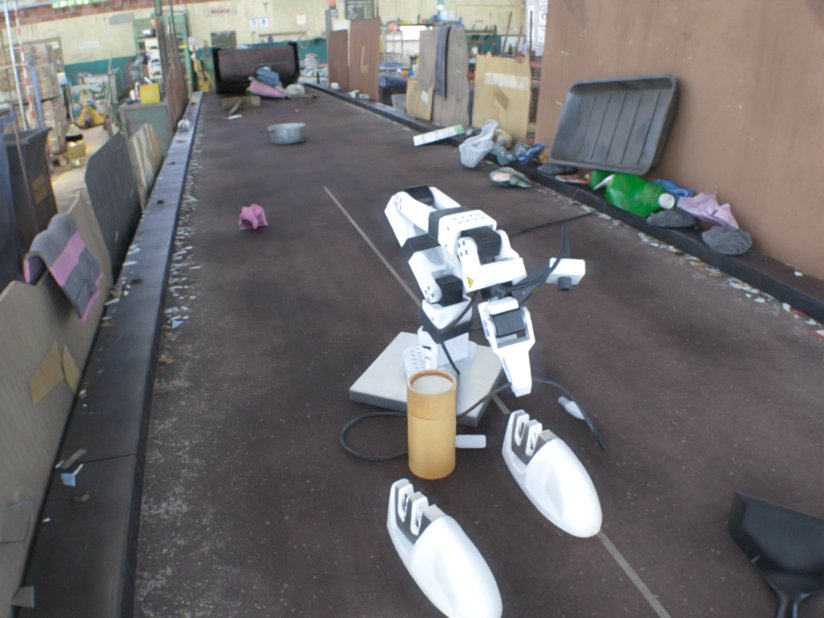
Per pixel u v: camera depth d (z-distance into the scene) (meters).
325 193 1.717
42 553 0.472
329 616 0.464
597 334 0.892
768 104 1.068
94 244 0.974
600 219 1.425
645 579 0.482
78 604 0.426
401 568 0.509
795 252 1.055
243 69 4.966
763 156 1.102
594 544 0.523
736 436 0.652
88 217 0.968
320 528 0.555
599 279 1.085
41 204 3.194
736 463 0.609
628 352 0.839
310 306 1.012
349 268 1.167
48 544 0.482
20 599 0.423
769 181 1.096
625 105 1.479
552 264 0.607
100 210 1.152
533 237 1.309
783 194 1.067
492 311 0.590
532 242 1.279
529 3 11.387
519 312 0.586
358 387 0.747
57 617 0.412
